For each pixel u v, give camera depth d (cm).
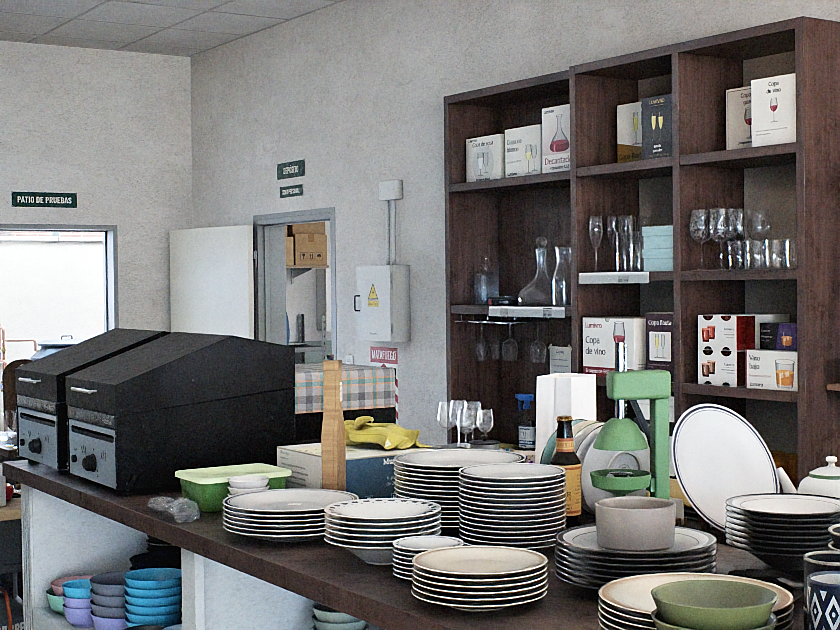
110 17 791.7
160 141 920.1
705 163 479.4
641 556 205.8
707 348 494.6
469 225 624.0
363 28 736.0
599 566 213.7
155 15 787.9
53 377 350.7
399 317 698.0
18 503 496.3
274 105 826.5
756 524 223.9
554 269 598.6
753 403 502.8
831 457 256.6
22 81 867.0
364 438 307.2
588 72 529.7
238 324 855.8
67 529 377.6
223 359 326.8
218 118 894.8
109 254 908.4
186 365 321.5
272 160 830.1
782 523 222.7
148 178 915.6
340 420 282.2
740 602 163.7
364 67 735.9
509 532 238.4
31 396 367.0
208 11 777.4
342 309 761.3
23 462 377.1
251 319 848.4
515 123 620.3
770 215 494.0
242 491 278.9
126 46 887.5
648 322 503.5
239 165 869.3
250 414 331.0
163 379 318.4
